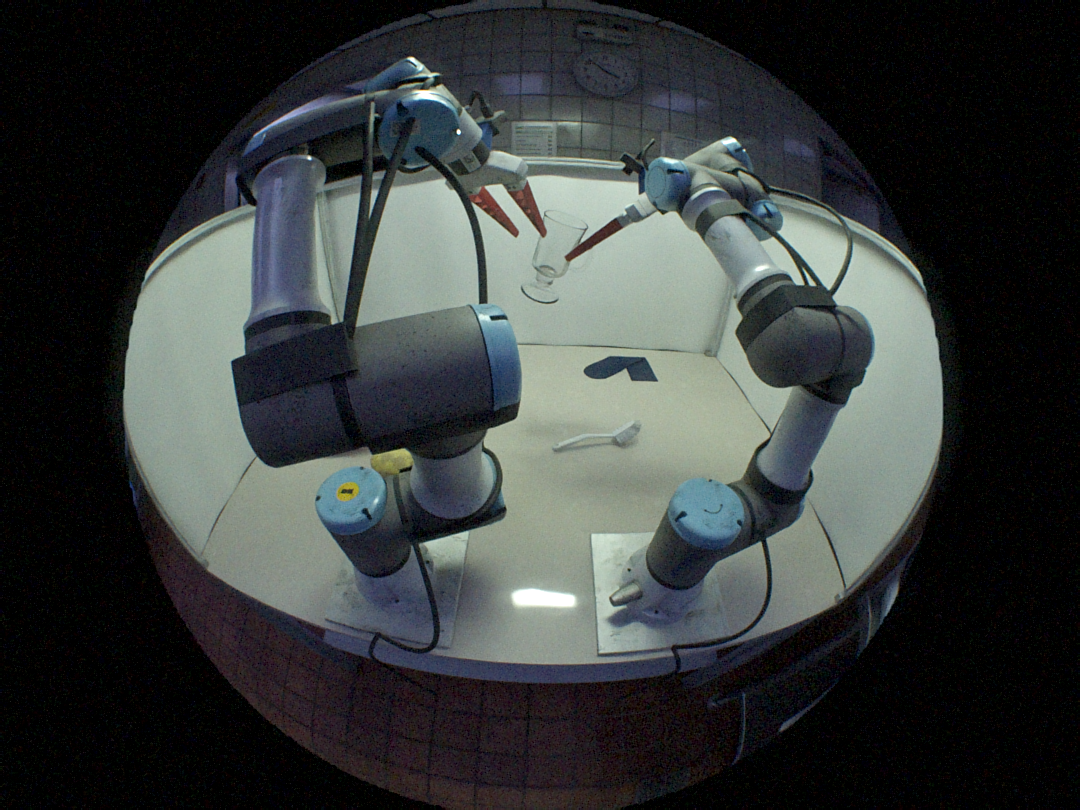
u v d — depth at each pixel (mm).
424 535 369
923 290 179
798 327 202
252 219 544
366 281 982
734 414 821
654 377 951
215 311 496
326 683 826
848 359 218
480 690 916
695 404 854
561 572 498
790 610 393
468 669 806
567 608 449
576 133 1353
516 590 473
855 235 377
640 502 607
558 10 773
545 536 552
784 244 242
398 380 175
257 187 151
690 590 381
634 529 560
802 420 292
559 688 929
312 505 574
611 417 808
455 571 485
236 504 544
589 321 1059
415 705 838
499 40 986
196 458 459
